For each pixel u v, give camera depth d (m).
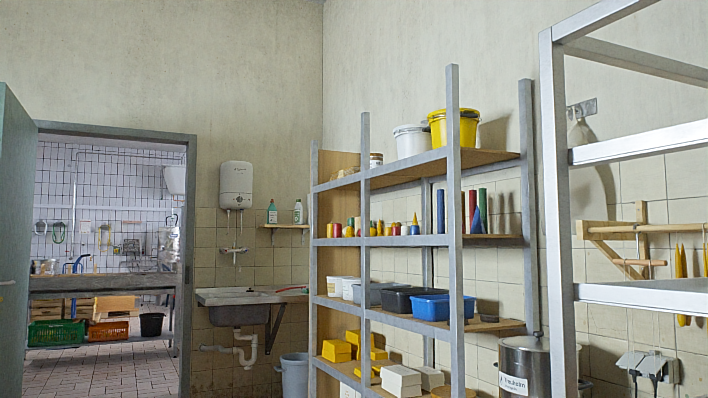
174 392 4.138
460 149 1.876
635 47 1.621
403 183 2.880
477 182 2.319
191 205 3.650
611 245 1.669
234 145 3.844
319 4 4.279
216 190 3.753
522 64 2.084
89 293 5.122
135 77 3.567
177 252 10.394
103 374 4.719
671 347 1.475
